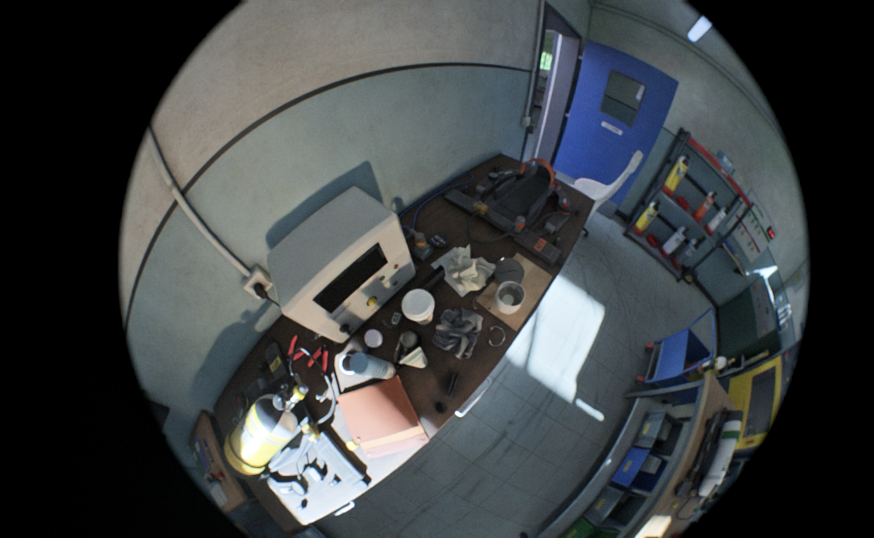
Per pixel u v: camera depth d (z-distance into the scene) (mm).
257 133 238
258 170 302
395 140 637
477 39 489
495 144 1163
